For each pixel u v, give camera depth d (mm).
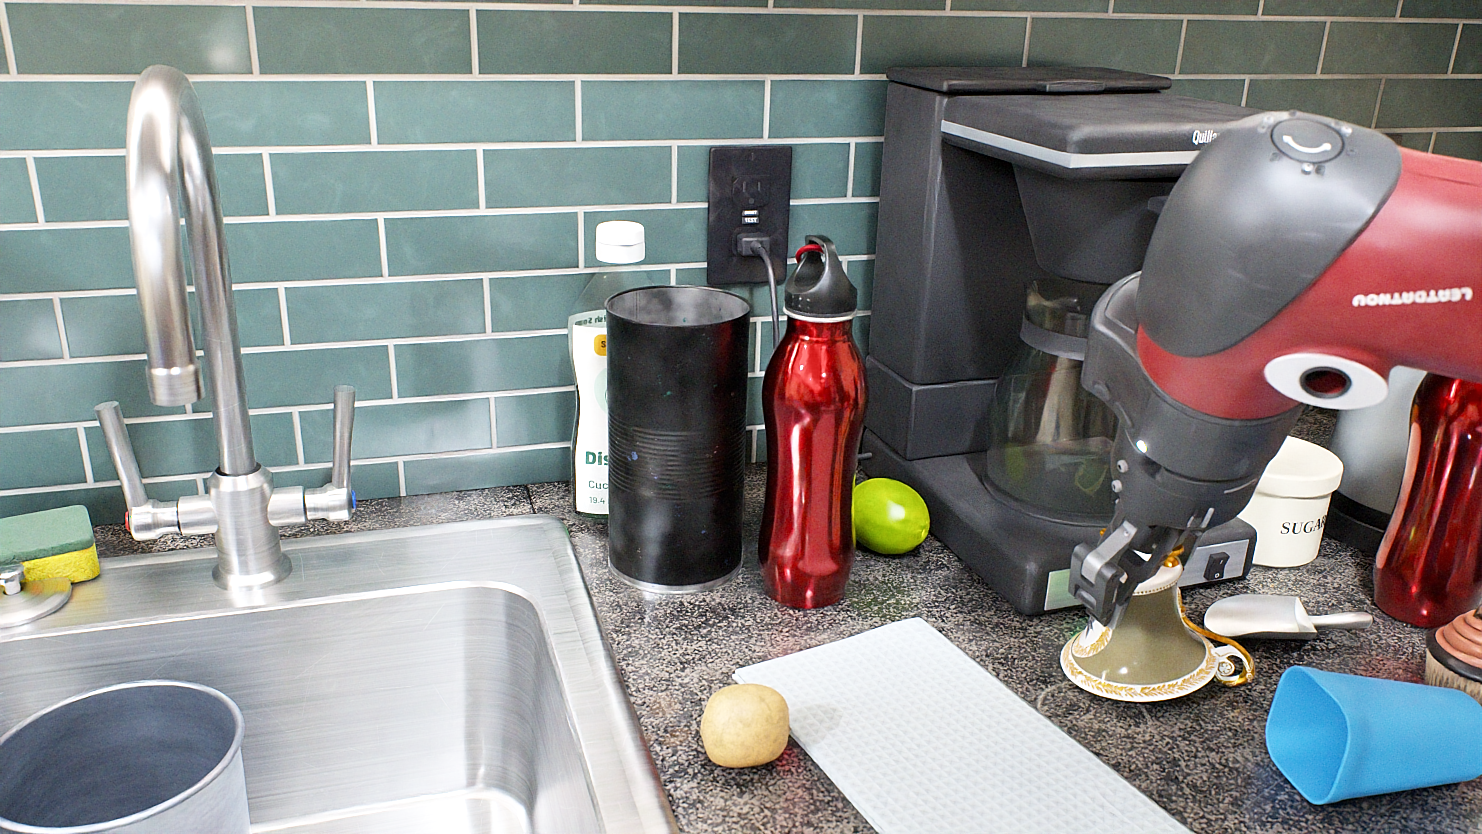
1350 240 451
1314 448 932
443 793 891
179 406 903
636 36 902
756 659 770
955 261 911
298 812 863
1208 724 717
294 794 858
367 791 874
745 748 646
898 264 942
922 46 970
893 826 616
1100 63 1022
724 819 627
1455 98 1144
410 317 930
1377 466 928
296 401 928
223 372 784
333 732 853
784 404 774
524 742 867
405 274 916
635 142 931
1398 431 912
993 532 855
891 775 655
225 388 788
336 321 914
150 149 580
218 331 774
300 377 922
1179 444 569
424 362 946
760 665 753
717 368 792
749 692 653
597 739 684
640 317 862
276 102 847
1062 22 998
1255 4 1044
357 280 908
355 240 897
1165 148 739
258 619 812
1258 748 697
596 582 858
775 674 744
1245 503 618
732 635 796
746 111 947
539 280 949
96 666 790
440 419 966
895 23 957
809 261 782
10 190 818
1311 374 546
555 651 768
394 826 861
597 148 924
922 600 847
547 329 965
